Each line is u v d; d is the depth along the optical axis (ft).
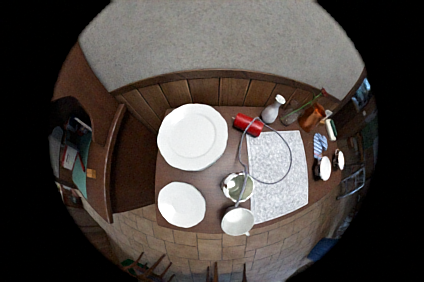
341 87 0.586
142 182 1.478
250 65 0.785
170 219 0.684
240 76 0.889
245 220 0.659
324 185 0.756
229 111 1.257
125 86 0.841
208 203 0.837
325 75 0.599
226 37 0.556
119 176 0.956
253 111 1.257
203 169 0.897
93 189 0.527
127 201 0.956
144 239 1.993
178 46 0.606
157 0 0.172
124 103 1.106
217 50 0.668
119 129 1.068
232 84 0.995
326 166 0.772
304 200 0.729
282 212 0.721
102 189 0.568
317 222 1.793
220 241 2.290
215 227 0.722
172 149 0.926
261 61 0.728
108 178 0.697
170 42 0.558
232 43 0.602
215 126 1.010
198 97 1.174
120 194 0.868
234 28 0.478
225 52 0.684
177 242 2.194
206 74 0.875
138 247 1.609
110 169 0.769
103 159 0.724
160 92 1.048
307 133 1.115
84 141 0.810
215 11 0.351
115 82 0.758
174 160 0.857
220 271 1.336
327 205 2.077
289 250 1.423
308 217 2.173
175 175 0.951
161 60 0.699
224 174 0.956
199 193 0.799
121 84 0.818
